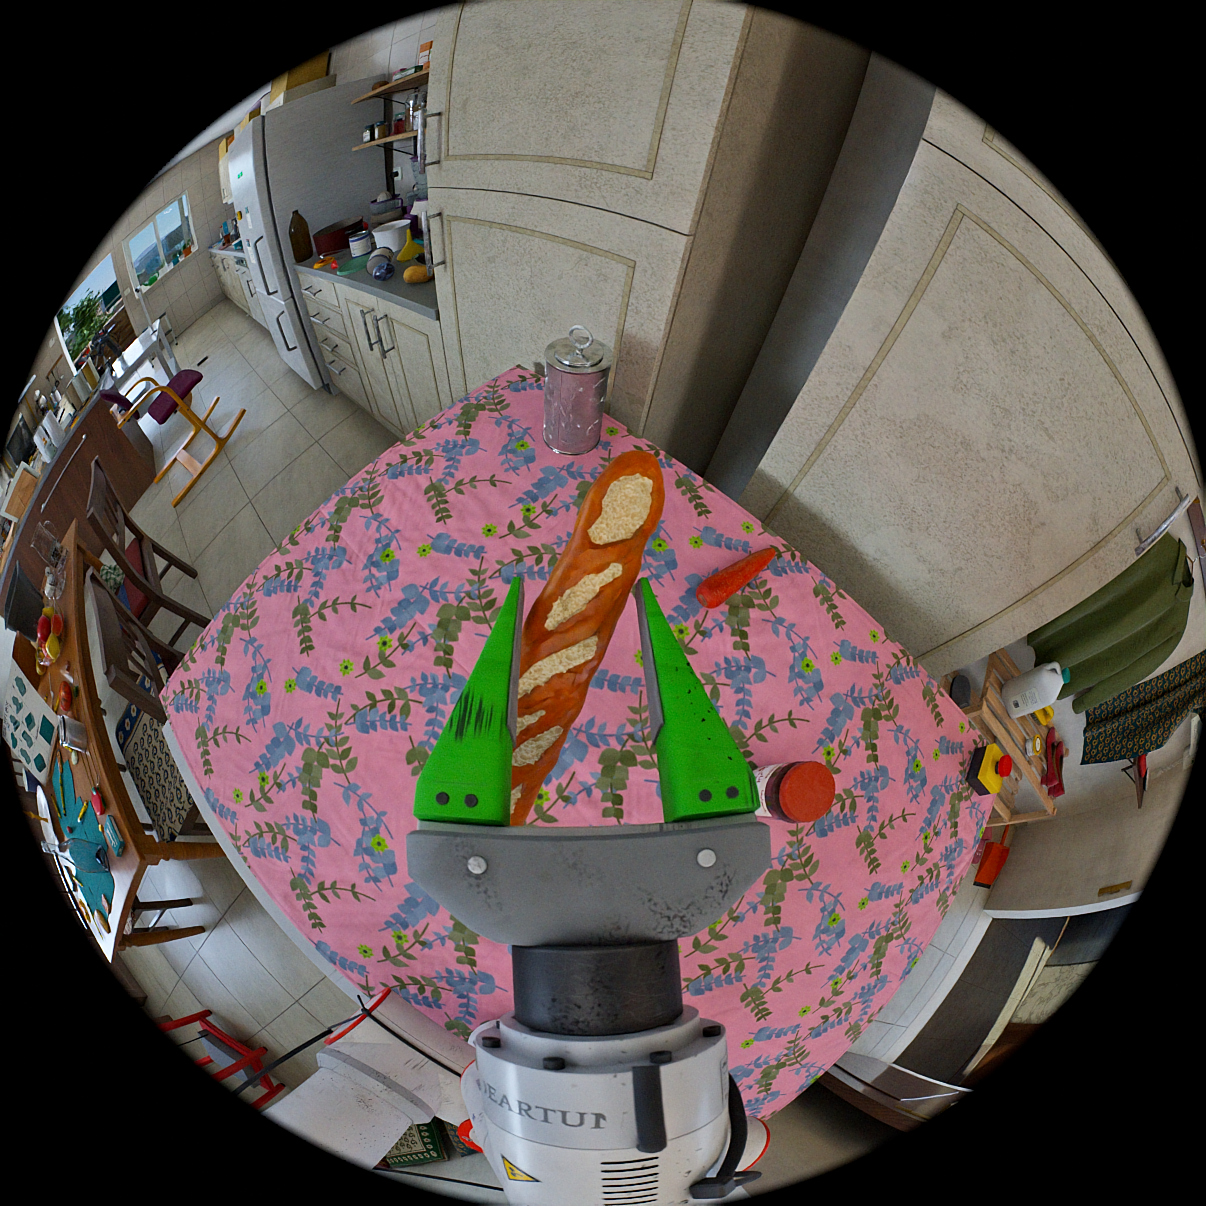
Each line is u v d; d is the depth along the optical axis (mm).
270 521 1527
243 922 837
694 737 150
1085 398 194
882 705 552
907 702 557
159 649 773
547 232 499
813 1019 337
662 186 345
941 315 313
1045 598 416
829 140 330
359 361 1324
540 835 130
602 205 413
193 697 432
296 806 410
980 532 473
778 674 556
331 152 675
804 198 482
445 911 391
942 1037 661
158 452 1636
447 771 135
